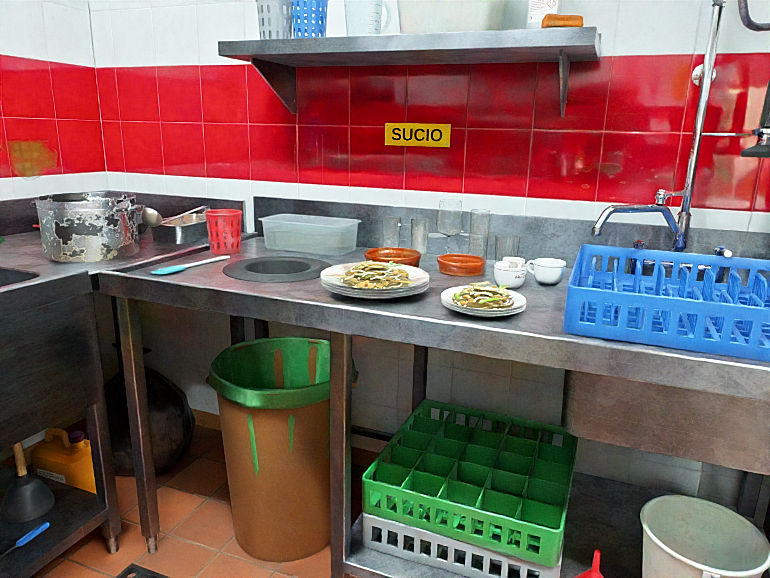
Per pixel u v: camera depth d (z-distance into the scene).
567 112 1.628
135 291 1.431
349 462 1.384
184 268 1.566
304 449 1.587
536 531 1.284
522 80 1.652
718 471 1.713
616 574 1.412
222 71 2.007
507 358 1.110
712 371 0.979
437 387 1.995
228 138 2.064
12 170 1.952
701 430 1.136
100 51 2.181
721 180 1.529
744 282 1.550
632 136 1.582
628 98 1.563
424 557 1.421
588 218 1.676
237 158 2.071
